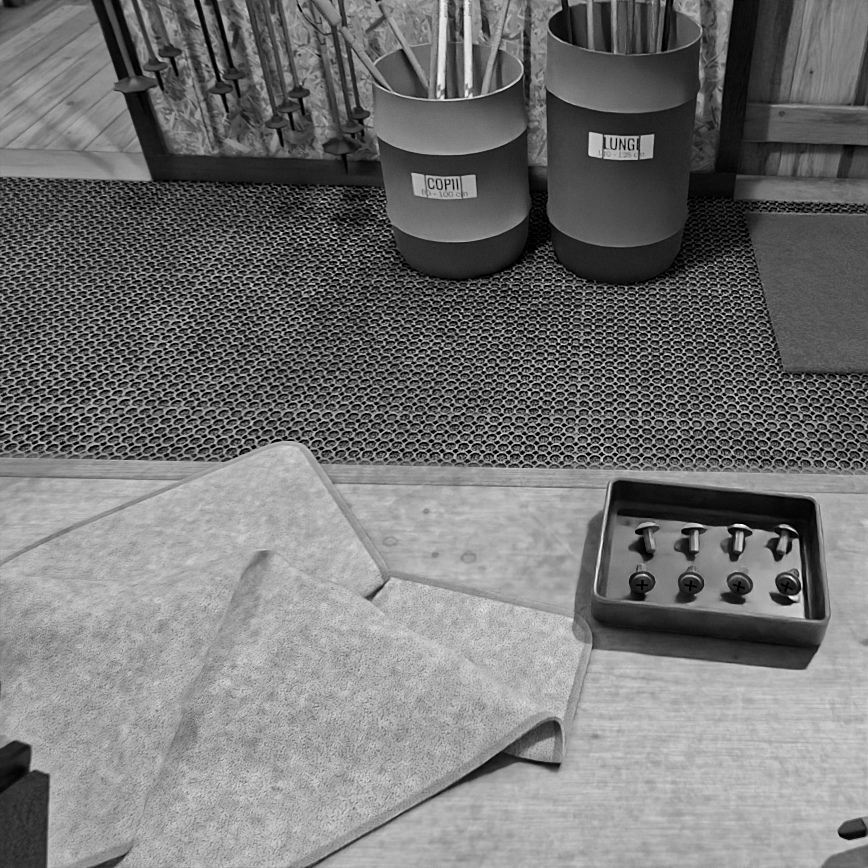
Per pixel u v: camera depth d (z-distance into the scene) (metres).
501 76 2.215
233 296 2.138
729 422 1.860
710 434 1.836
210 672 0.434
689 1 2.271
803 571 0.508
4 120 2.835
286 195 2.543
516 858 0.384
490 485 0.556
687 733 0.432
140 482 0.544
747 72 2.385
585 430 1.830
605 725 0.434
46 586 0.457
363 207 2.501
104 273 2.191
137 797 0.387
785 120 2.585
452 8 2.275
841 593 0.501
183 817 0.390
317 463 0.560
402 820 0.395
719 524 0.533
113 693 0.421
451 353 2.002
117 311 2.074
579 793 0.407
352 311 2.110
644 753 0.423
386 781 0.405
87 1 3.760
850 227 2.506
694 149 2.537
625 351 2.034
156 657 0.429
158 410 1.824
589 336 2.081
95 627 0.438
